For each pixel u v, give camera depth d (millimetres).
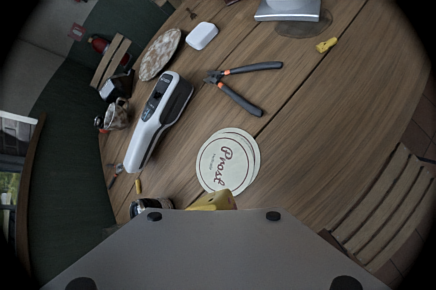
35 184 261
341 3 140
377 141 115
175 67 326
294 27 185
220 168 214
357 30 129
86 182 438
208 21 302
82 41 906
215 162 220
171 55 319
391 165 258
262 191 181
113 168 425
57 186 328
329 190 139
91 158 534
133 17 1067
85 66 1093
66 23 681
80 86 820
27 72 423
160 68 334
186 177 249
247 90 215
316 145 155
